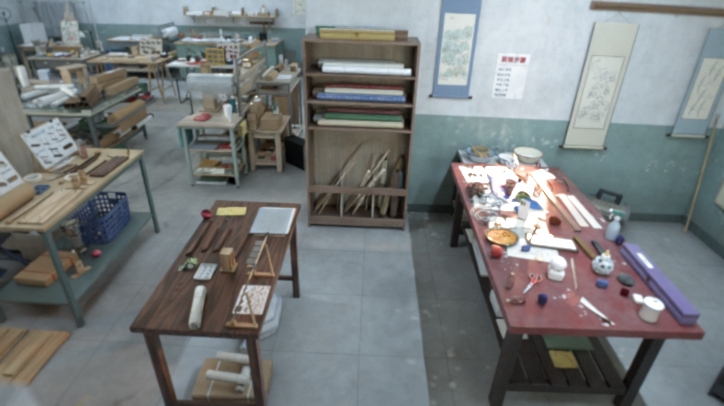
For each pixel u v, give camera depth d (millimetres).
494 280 2400
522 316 2150
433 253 3967
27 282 3060
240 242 2588
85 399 2529
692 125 4013
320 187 4093
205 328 1994
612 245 2741
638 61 3816
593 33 3662
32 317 3098
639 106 4010
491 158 4099
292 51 9893
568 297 2285
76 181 3069
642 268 2433
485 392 2660
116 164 3430
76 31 9082
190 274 2338
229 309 2110
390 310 3289
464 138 4226
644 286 2381
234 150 4785
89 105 4942
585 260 2588
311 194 4288
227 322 2013
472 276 3682
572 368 2573
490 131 4182
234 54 7934
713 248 4123
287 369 2776
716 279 3723
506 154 4027
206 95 5081
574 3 3612
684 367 2858
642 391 2684
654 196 4453
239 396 2488
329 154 4328
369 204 4586
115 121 5228
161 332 1989
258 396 2244
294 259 3202
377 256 3902
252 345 2064
